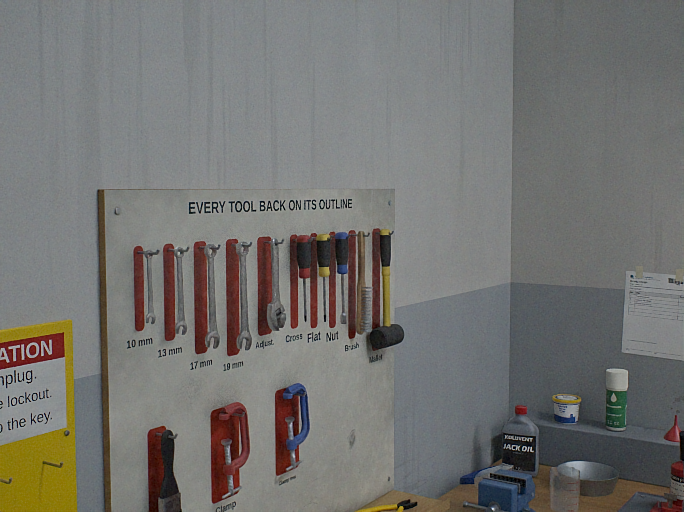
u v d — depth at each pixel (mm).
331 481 2245
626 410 2903
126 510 1667
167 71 1734
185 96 1779
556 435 2955
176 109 1759
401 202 2518
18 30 1450
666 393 2910
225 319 1881
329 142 2208
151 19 1693
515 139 3151
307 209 2111
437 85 2670
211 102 1843
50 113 1509
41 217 1503
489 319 3057
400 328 2393
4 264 1446
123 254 1636
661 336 2907
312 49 2132
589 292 3034
